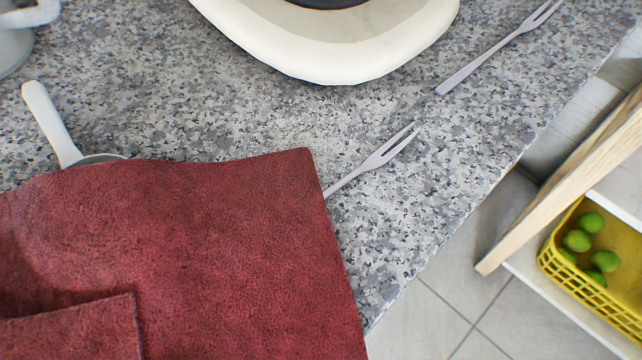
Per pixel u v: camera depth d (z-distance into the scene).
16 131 0.339
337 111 0.347
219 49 0.377
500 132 0.337
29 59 0.371
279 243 0.289
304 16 0.344
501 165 0.324
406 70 0.366
